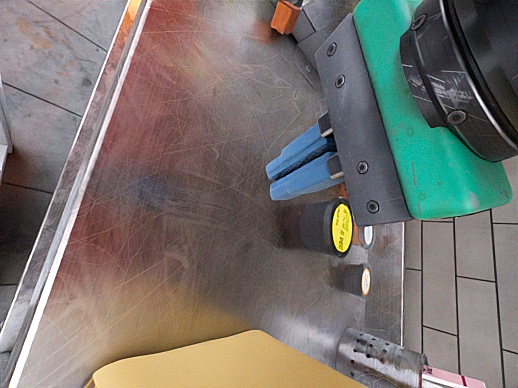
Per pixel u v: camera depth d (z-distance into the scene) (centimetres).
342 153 8.4
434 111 5.6
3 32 67.4
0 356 48.7
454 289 46.8
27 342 12.3
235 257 23.6
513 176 45.5
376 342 39.9
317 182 10.8
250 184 25.7
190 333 19.5
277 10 28.1
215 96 22.4
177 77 19.4
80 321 14.0
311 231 31.2
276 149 29.6
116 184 15.7
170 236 18.4
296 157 12.1
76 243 13.9
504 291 42.1
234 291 23.4
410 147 6.3
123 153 16.1
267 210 27.8
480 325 43.0
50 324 12.9
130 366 14.4
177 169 19.1
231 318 22.9
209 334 20.9
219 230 22.2
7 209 66.8
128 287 16.0
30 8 71.9
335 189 43.1
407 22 6.2
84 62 81.9
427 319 48.4
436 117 5.6
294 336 31.2
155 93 17.9
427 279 50.2
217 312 21.7
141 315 16.6
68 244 13.7
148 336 16.9
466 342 43.6
